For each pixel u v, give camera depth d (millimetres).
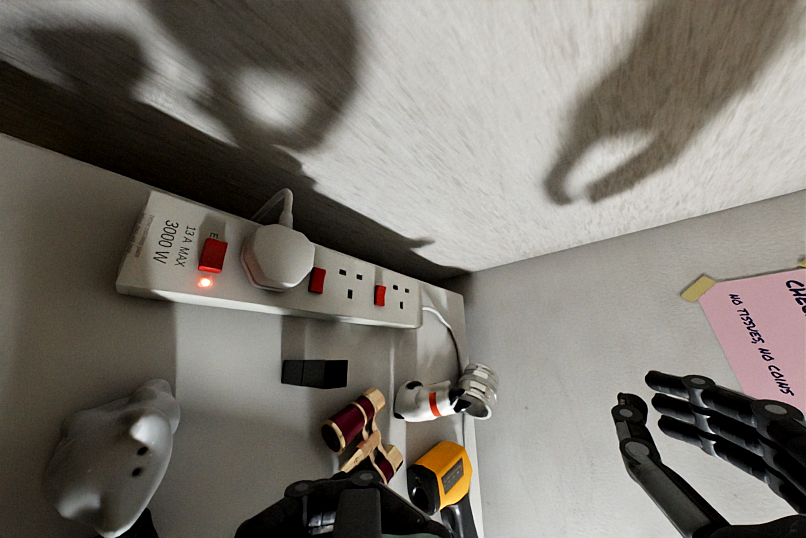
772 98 185
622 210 326
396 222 352
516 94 181
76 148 226
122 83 173
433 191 287
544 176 264
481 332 516
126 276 145
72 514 79
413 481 294
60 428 136
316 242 411
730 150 232
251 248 175
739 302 301
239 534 103
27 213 144
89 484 80
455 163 246
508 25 144
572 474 368
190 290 165
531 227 367
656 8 137
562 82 174
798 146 228
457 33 147
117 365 156
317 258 243
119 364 156
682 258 343
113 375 154
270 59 159
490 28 145
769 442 149
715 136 217
